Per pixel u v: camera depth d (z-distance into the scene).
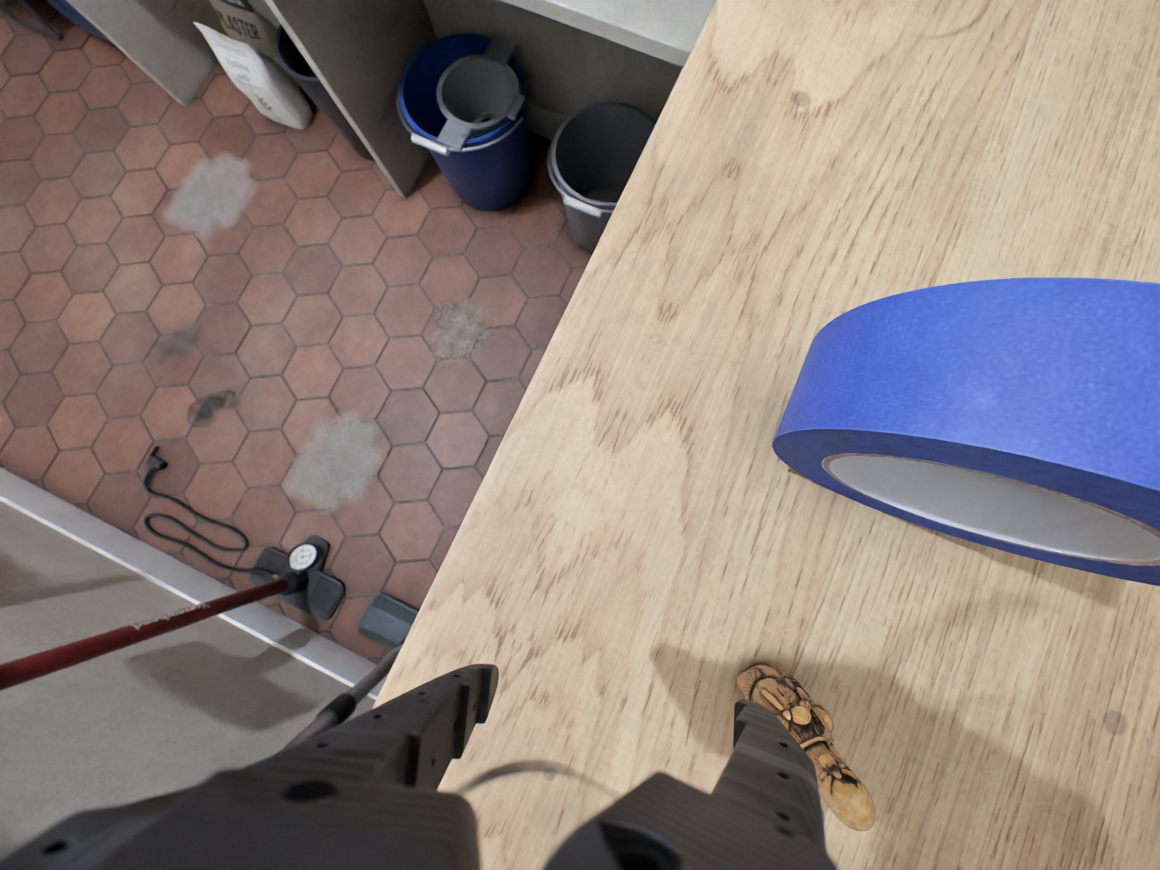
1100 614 0.179
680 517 0.188
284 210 1.216
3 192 1.247
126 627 0.671
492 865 0.171
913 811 0.170
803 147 0.213
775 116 0.216
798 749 0.070
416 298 1.168
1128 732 0.172
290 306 1.173
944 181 0.208
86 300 1.191
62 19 1.330
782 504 0.188
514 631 0.183
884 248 0.204
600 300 0.204
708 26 0.224
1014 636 0.178
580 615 0.184
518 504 0.191
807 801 0.057
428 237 1.193
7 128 1.277
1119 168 0.207
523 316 1.152
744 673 0.173
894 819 0.170
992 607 0.180
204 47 1.251
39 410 1.149
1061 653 0.177
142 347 1.166
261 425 1.127
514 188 1.142
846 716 0.175
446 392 1.127
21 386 1.159
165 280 1.193
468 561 0.188
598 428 0.195
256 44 1.150
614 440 0.194
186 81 1.246
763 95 0.218
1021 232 0.204
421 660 0.183
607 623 0.183
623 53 0.900
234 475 1.110
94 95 1.286
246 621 0.976
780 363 0.197
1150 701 0.173
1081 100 0.213
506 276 1.170
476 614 0.185
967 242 0.204
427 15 1.014
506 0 0.536
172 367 1.156
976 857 0.167
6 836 0.474
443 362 1.139
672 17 0.505
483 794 0.175
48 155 1.260
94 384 1.155
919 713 0.175
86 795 0.541
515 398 1.120
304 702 0.836
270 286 1.183
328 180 1.226
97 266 1.205
